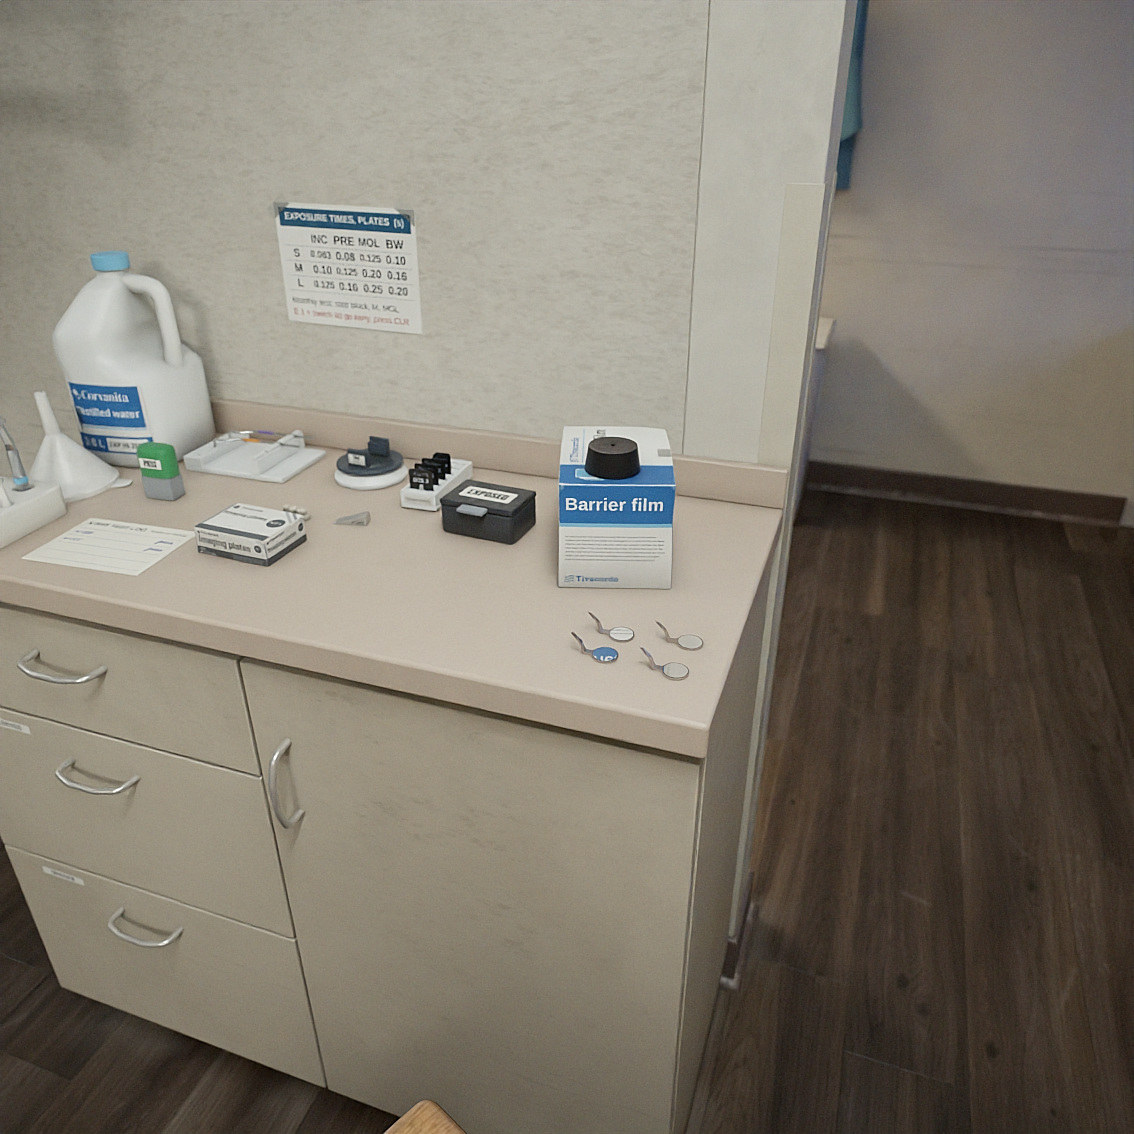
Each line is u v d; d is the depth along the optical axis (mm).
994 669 2272
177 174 1175
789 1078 1345
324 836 979
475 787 864
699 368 1053
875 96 2700
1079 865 1706
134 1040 1404
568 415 1138
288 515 999
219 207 1175
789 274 972
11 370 1434
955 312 2886
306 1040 1189
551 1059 1020
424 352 1167
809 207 937
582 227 1027
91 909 1229
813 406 2823
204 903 1124
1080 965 1514
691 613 872
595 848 846
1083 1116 1294
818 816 1823
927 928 1581
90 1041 1403
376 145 1066
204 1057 1379
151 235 1231
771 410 1045
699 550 988
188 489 1143
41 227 1288
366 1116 1299
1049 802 1855
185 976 1223
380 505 1097
